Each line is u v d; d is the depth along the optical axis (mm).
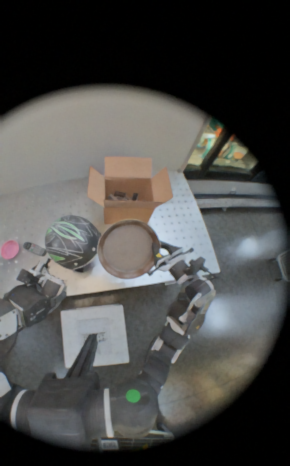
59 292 367
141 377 299
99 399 241
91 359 530
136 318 1398
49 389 262
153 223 816
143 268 488
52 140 618
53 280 365
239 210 1690
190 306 322
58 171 819
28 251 775
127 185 762
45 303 313
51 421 187
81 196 868
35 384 1248
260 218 1665
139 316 1402
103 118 549
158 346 404
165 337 385
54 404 212
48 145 640
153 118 559
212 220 1648
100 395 251
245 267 1498
